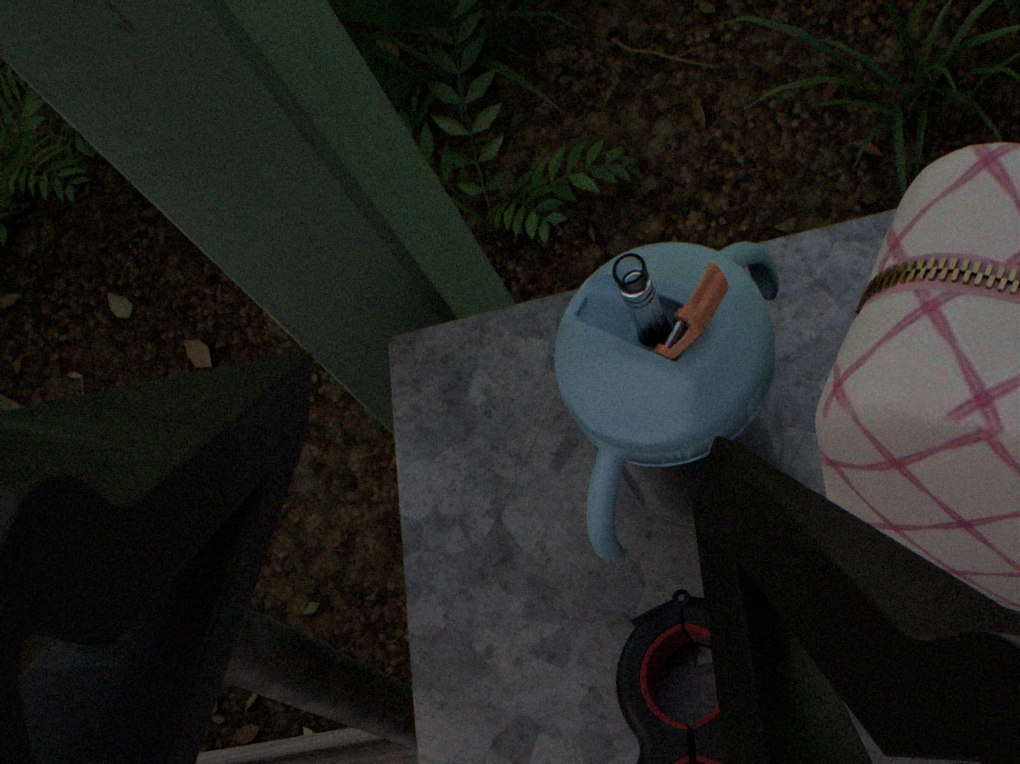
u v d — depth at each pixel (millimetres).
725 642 123
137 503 73
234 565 104
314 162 434
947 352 286
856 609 94
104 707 94
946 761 416
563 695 460
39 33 359
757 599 121
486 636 473
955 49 1523
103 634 72
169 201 446
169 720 95
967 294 289
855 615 95
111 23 359
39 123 1869
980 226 290
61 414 84
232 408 95
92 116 397
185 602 101
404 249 500
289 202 455
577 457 476
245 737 1710
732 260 364
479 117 1641
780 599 110
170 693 96
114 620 74
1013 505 308
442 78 1799
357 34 1504
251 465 102
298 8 420
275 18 398
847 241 459
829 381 321
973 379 283
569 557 469
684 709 446
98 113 396
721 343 348
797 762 112
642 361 352
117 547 71
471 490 486
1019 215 286
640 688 425
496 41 1752
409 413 501
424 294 529
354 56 471
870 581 97
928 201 303
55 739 92
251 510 107
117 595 73
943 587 100
